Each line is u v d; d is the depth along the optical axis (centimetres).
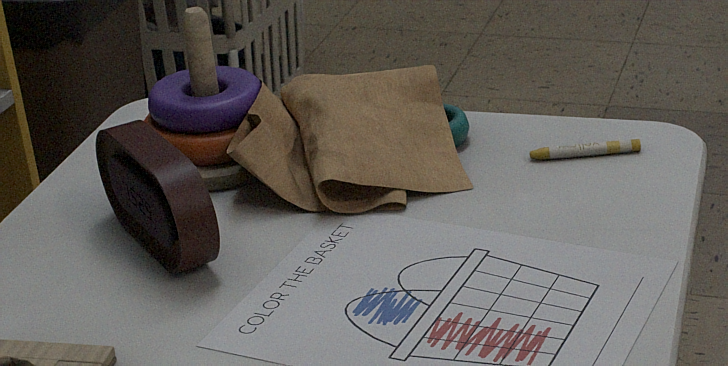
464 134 121.0
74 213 114.0
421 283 102.1
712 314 188.8
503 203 112.5
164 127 116.8
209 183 115.8
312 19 292.7
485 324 97.0
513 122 125.8
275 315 99.1
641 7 291.0
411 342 95.5
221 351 95.5
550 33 280.4
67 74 184.0
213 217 101.0
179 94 117.0
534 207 111.7
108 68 192.2
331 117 114.8
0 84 171.1
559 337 95.3
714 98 249.9
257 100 117.1
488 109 249.7
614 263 103.5
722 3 291.2
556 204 112.0
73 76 184.6
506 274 102.7
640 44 273.4
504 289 100.9
